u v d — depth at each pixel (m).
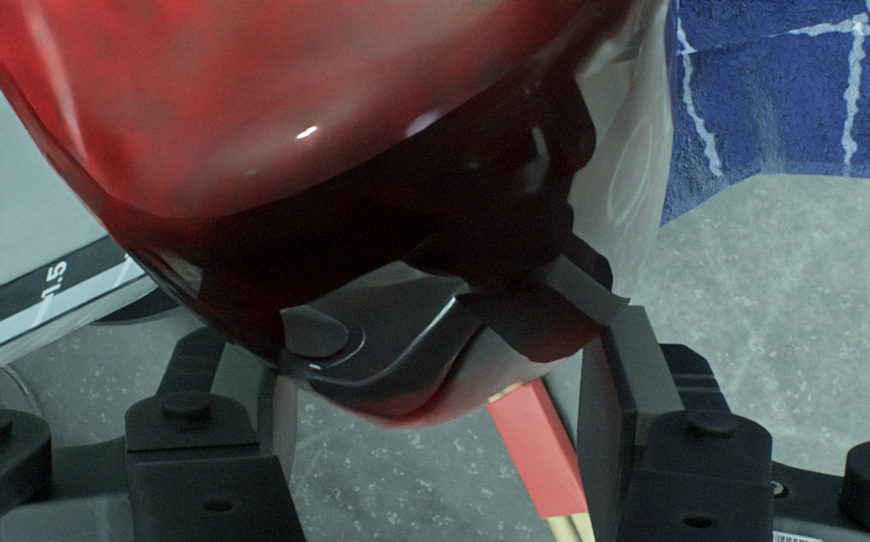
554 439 0.478
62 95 0.095
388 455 0.524
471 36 0.093
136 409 0.158
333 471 0.534
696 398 0.180
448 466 0.517
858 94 0.423
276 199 0.094
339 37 0.093
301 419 0.531
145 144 0.093
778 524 0.152
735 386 0.471
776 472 0.162
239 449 0.150
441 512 0.525
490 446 0.509
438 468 0.519
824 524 0.151
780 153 0.429
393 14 0.093
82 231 0.393
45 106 0.096
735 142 0.420
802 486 0.159
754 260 0.455
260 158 0.093
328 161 0.094
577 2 0.094
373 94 0.093
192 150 0.093
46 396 0.566
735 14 0.408
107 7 0.095
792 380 0.464
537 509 0.496
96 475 0.155
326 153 0.093
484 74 0.094
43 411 0.569
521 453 0.485
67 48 0.095
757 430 0.159
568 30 0.095
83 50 0.095
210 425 0.155
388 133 0.094
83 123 0.095
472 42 0.093
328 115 0.093
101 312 0.445
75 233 0.391
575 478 0.485
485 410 0.505
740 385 0.471
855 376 0.457
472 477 0.516
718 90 0.423
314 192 0.094
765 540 0.126
